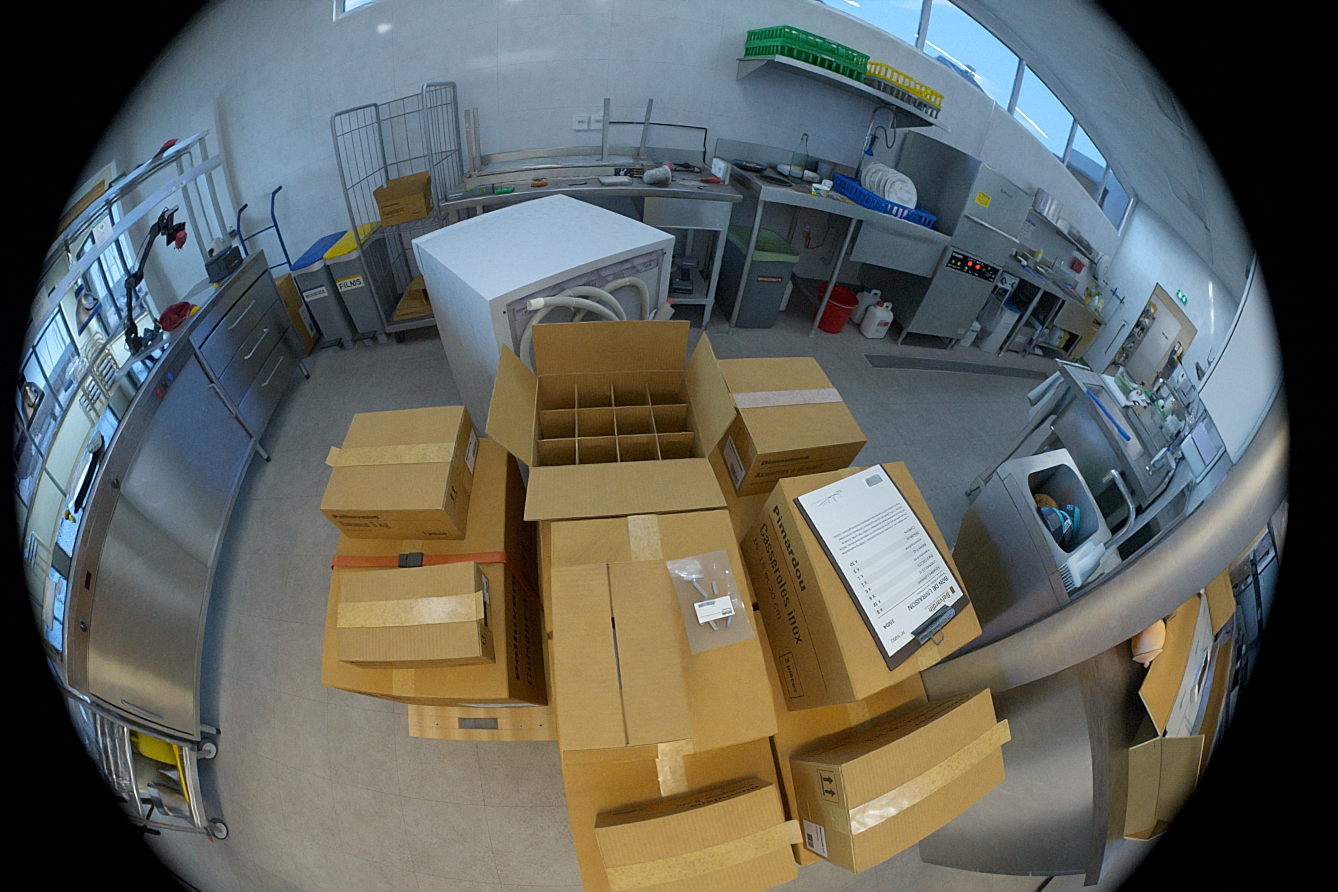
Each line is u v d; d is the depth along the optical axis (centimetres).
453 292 95.9
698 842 40.2
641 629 45.9
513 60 127.0
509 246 97.9
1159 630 23.8
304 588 112.1
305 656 96.3
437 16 89.3
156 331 72.6
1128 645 31.9
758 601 76.4
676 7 112.5
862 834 33.6
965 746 40.1
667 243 107.4
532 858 71.5
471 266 89.9
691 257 194.1
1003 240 167.9
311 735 78.9
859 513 61.0
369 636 52.3
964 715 43.9
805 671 57.3
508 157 172.2
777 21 118.2
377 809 70.0
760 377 94.2
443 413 78.5
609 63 139.3
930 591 52.5
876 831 33.5
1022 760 41.4
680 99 162.1
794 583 61.3
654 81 151.5
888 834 32.7
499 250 96.1
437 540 74.4
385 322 185.2
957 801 33.8
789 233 234.6
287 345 153.6
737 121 175.4
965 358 255.4
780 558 66.0
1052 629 39.7
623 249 98.7
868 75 118.4
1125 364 433.1
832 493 63.1
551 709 92.3
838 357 225.5
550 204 123.1
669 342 90.7
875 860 30.0
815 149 190.7
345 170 145.5
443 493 66.9
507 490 85.5
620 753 42.6
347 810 65.6
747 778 55.0
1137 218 150.6
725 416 75.0
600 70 142.1
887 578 53.9
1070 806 20.9
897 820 34.1
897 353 239.7
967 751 39.4
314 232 167.6
